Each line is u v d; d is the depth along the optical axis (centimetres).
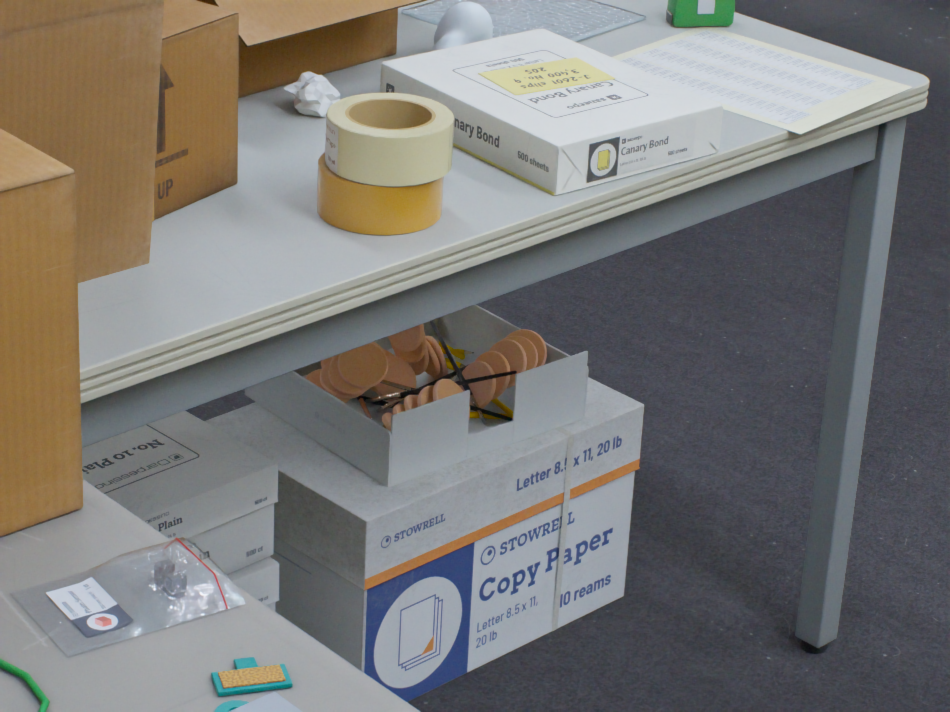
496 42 254.7
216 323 201.9
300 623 282.4
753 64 268.2
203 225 220.2
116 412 201.2
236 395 352.8
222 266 212.2
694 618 304.0
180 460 263.2
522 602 293.1
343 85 255.7
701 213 249.5
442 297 225.3
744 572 314.7
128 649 157.1
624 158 234.5
